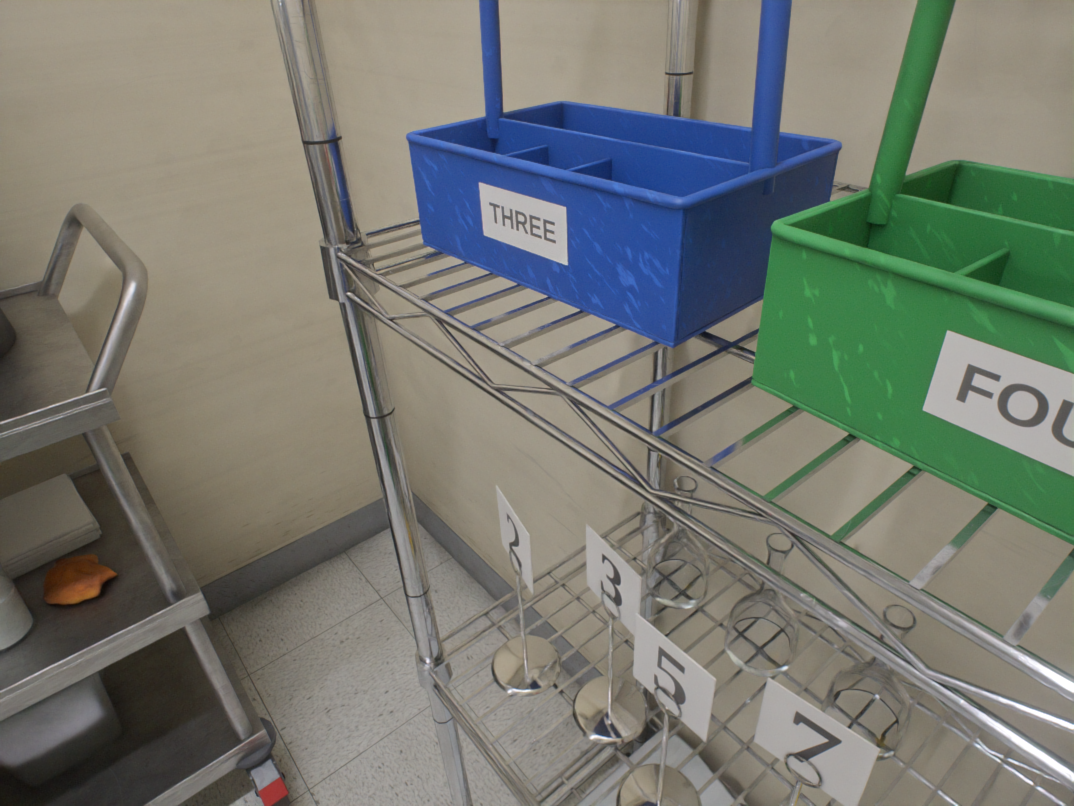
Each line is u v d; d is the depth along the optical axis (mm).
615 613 562
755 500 232
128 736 1119
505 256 389
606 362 893
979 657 625
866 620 713
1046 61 426
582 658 1294
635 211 304
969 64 458
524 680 667
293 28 384
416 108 1020
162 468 1319
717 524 842
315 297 1376
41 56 968
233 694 1060
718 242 312
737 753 606
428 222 436
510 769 603
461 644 748
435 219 429
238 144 1175
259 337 1336
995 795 669
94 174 1063
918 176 297
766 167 315
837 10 510
